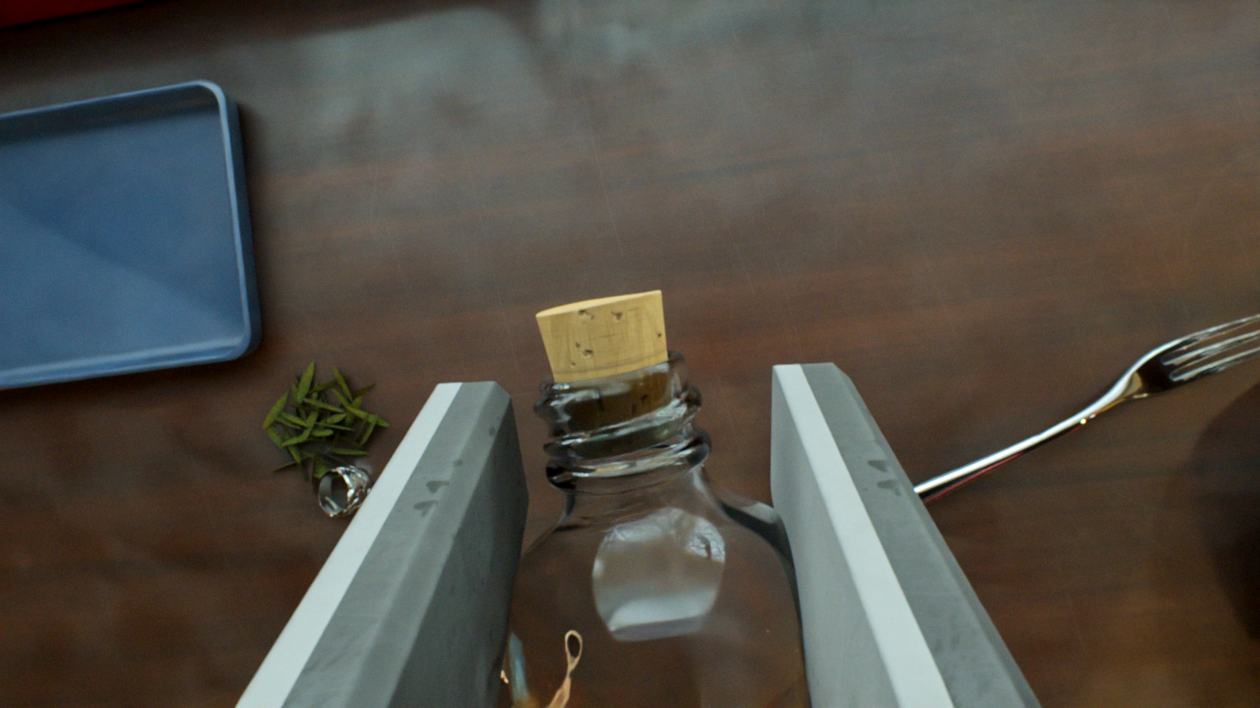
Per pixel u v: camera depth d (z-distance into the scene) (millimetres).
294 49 360
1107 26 321
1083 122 322
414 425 84
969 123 327
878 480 67
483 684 74
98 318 365
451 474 74
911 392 329
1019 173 325
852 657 57
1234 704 314
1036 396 323
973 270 326
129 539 366
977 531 325
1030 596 323
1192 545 316
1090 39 322
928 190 329
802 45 335
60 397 371
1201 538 316
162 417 365
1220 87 316
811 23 334
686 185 340
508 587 87
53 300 367
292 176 359
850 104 332
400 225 353
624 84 343
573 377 85
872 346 330
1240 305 315
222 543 361
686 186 340
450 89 351
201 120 360
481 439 82
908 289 329
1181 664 316
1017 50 325
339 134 357
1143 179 319
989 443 325
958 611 51
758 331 336
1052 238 323
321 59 358
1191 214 317
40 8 365
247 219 353
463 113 351
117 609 367
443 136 352
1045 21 324
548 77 347
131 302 363
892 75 331
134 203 363
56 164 368
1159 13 319
